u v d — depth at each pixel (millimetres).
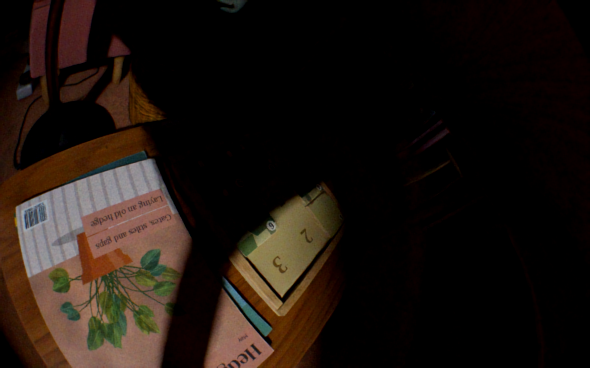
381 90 1470
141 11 249
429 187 2301
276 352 187
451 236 2051
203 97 594
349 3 216
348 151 1055
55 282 74
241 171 289
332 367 367
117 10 197
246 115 385
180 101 353
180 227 196
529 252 72
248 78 818
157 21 271
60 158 129
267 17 839
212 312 168
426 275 955
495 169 203
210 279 187
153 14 505
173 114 373
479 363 702
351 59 1510
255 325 190
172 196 218
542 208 79
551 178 57
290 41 1136
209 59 300
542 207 80
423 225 1335
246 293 213
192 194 222
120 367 76
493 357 657
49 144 184
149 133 233
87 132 265
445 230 1884
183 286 166
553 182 55
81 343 62
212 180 251
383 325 550
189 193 221
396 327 582
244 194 272
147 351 105
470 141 233
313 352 372
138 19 263
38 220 82
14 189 62
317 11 969
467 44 93
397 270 776
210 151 272
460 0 53
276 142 388
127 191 173
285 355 189
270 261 250
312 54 335
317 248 311
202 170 248
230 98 677
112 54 287
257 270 232
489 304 1080
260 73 920
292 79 384
